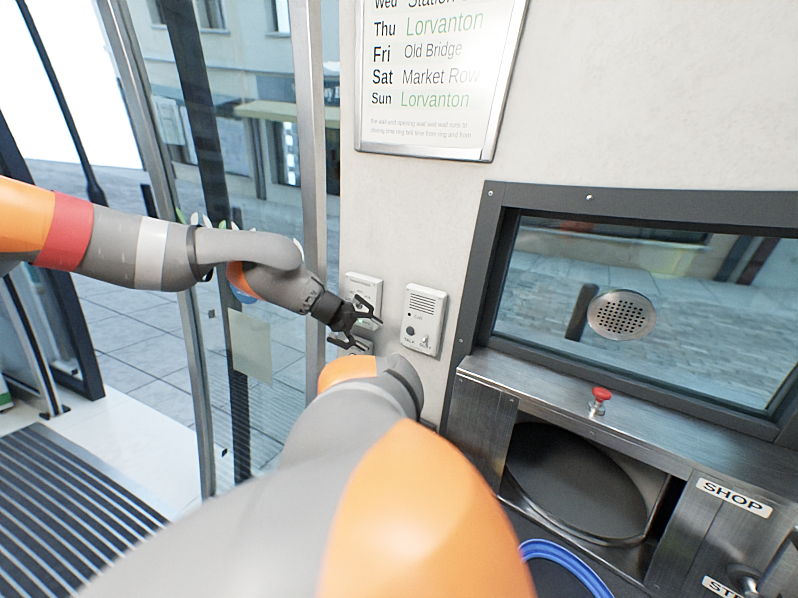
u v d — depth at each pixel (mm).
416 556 136
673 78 571
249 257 677
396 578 131
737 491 626
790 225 560
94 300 3681
